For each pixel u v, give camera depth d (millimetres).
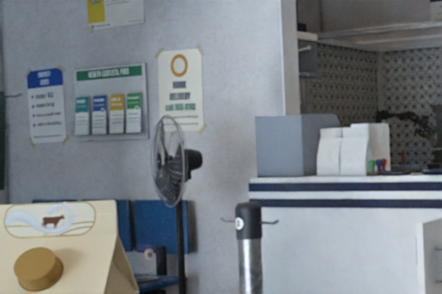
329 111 6004
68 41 4510
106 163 4409
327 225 3411
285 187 3494
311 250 3451
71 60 4504
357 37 7635
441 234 2353
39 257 427
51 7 4561
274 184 3519
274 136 3560
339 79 6146
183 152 3442
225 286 4068
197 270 4146
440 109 5433
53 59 4567
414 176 3220
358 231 3344
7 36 4733
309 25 7621
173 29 4167
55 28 4552
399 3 7426
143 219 4186
